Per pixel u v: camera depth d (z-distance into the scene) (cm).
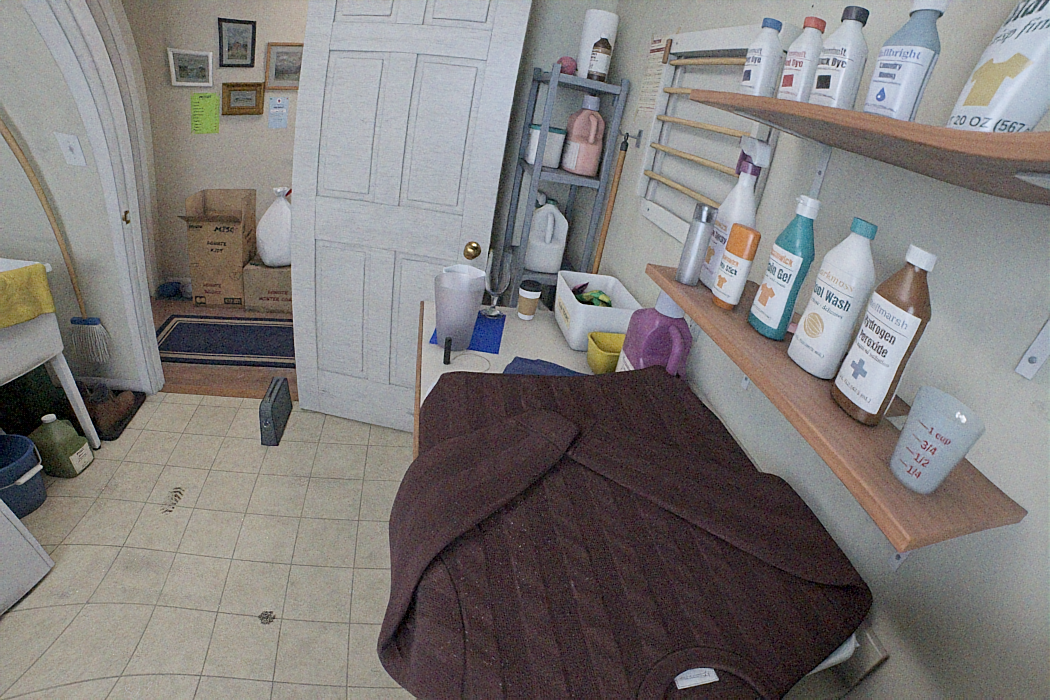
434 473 64.3
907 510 37.0
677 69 118.7
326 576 156.1
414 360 212.9
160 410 203.0
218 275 288.9
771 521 68.1
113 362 196.6
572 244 211.4
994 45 32.7
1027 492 40.5
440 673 42.7
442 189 176.6
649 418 89.6
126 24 222.7
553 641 48.4
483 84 156.8
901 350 44.6
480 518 59.4
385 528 180.9
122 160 157.0
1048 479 38.8
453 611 48.7
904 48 39.8
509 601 51.9
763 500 71.9
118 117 150.5
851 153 66.7
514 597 52.5
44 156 147.8
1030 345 41.0
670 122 125.2
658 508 69.4
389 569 165.4
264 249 287.4
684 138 118.8
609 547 61.5
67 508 143.6
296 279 196.4
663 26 129.7
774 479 74.9
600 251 164.2
